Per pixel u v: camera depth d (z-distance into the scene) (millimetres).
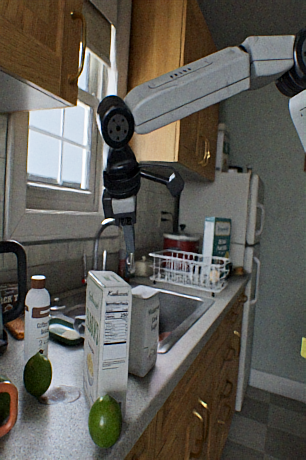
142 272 1663
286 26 1994
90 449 455
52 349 754
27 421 498
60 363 693
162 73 1524
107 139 465
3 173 954
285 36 476
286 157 2616
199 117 1786
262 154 2704
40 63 667
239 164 2795
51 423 500
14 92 718
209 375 1239
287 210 2621
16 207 1004
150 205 1979
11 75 620
